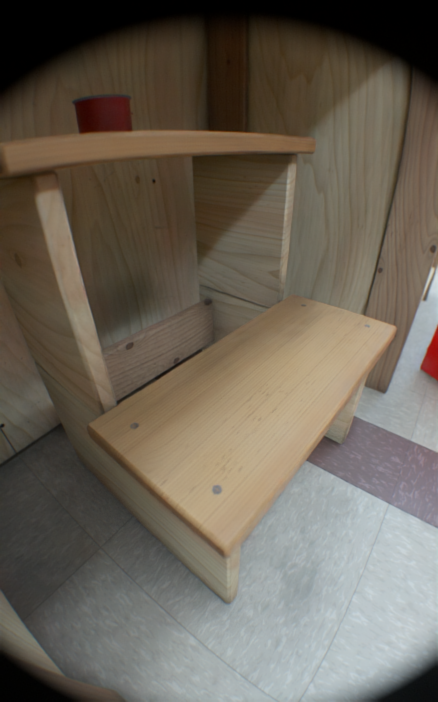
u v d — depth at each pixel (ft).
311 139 1.199
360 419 1.962
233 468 0.801
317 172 1.734
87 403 1.034
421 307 3.265
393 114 1.357
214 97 1.810
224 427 0.913
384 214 1.636
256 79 1.639
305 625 1.095
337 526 1.415
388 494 1.537
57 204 0.637
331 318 1.449
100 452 1.257
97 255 1.697
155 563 1.291
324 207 1.816
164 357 1.774
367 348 1.245
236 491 0.749
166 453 0.840
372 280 1.860
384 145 1.460
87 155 0.598
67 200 1.443
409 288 1.720
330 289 2.056
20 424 1.667
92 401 0.983
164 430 0.905
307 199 1.852
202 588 1.213
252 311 1.757
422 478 1.601
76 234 1.551
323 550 1.328
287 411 0.964
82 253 1.620
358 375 1.105
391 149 1.451
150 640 1.056
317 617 1.115
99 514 1.467
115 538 1.375
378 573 1.235
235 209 1.512
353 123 1.489
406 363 2.440
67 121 1.280
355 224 1.758
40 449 1.777
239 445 0.860
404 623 1.068
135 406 0.986
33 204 0.621
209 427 0.914
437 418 1.952
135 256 1.910
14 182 0.638
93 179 1.505
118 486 1.348
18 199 0.663
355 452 1.757
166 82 1.582
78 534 1.383
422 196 1.453
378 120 1.413
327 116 1.543
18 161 0.505
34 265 0.777
